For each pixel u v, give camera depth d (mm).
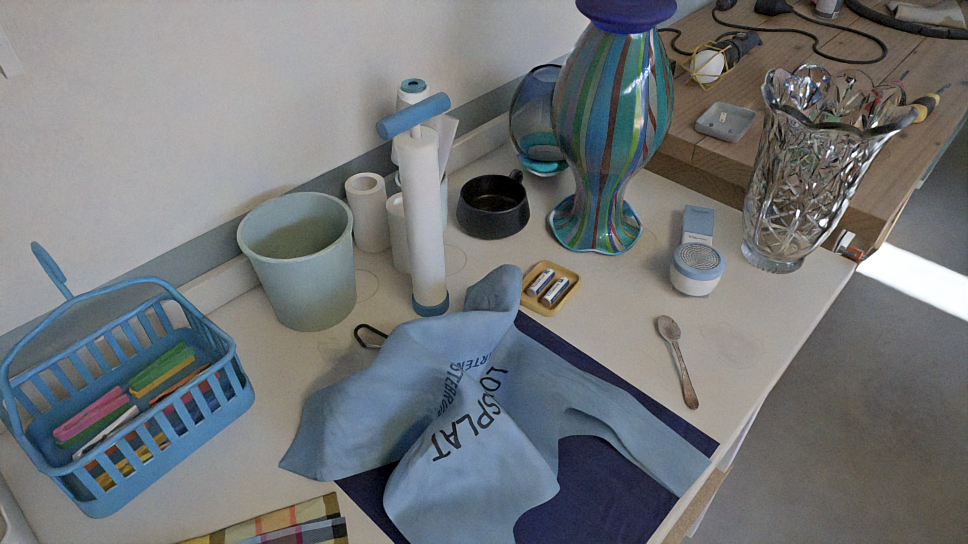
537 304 788
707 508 1346
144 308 664
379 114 861
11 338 627
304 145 791
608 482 608
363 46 787
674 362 722
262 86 708
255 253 667
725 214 934
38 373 647
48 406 674
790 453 1580
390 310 784
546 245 879
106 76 581
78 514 583
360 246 866
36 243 491
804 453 1580
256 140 735
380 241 859
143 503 591
